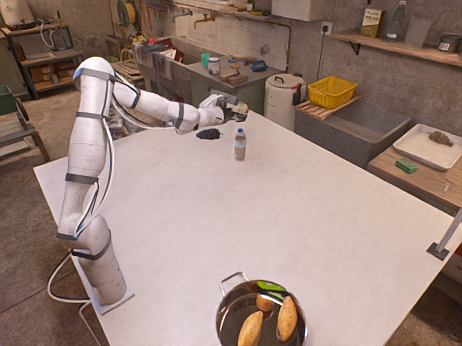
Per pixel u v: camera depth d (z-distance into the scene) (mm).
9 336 1629
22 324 1684
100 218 771
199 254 1081
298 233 1165
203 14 2972
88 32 4815
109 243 813
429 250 1087
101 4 4760
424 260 1066
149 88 3603
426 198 1487
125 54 4850
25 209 2428
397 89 1987
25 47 4036
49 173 1455
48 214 2386
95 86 779
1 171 2835
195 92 2817
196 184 1400
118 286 896
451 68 1712
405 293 962
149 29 4086
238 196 1336
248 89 2426
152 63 3167
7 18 3834
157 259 1061
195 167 1507
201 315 900
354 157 1819
